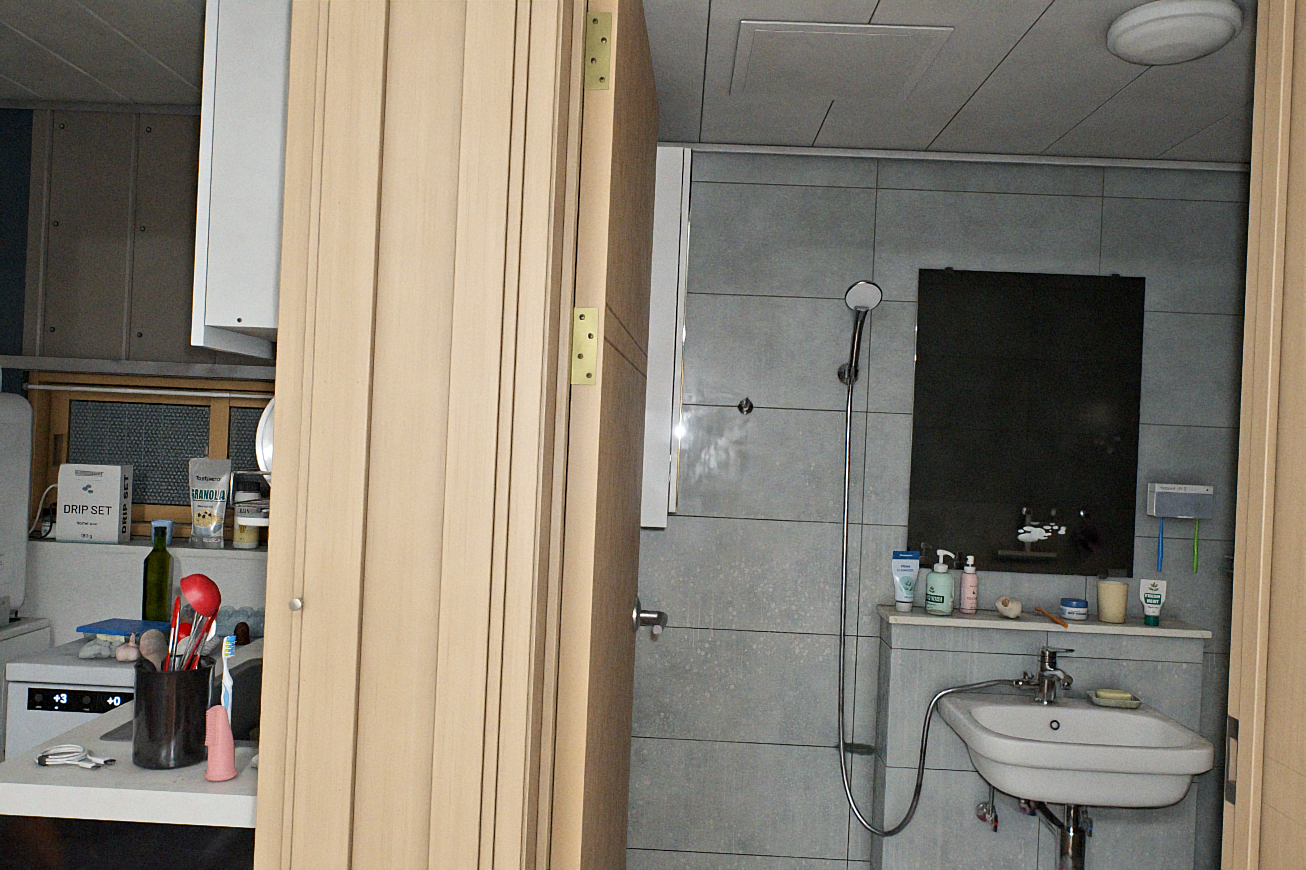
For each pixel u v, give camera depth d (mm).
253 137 1402
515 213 976
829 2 1751
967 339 2604
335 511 975
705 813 2622
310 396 980
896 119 2358
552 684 1068
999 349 2602
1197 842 2592
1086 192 2604
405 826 984
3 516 2483
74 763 1482
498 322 971
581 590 1141
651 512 1988
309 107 987
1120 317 2595
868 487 2615
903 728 2471
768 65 2036
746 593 2621
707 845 2622
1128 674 2459
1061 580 2602
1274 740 1033
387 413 986
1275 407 1050
